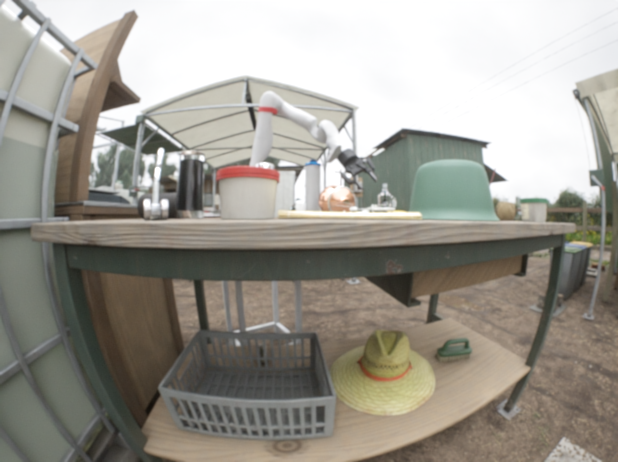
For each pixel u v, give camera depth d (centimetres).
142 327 59.8
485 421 45.4
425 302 183.0
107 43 30.7
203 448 29.0
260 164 77.7
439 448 41.3
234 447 31.7
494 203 1034.3
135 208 58.9
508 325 112.1
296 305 105.3
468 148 354.6
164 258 23.3
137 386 46.0
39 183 19.3
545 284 167.0
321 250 26.7
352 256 27.3
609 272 74.0
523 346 82.7
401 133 339.4
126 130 220.8
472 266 46.5
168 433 29.9
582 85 60.3
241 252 25.0
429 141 336.4
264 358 63.8
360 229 23.8
